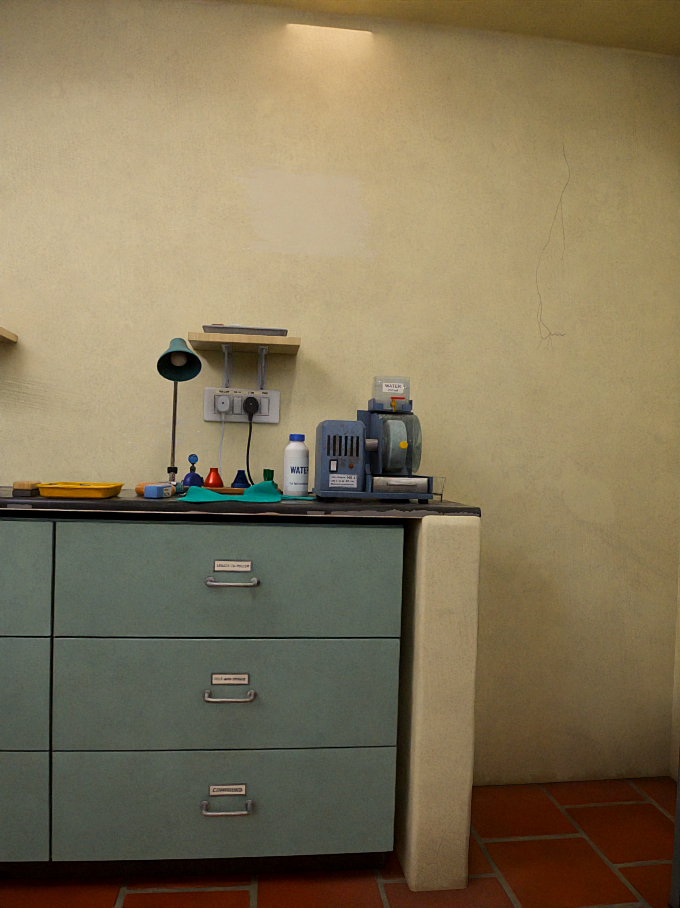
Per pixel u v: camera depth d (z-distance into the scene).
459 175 1.822
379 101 1.795
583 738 1.869
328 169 1.778
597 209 1.871
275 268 1.761
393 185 1.800
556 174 1.856
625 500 1.882
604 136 1.874
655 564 1.894
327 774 1.361
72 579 1.300
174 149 1.729
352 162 1.786
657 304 1.894
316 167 1.774
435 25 1.810
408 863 1.383
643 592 1.890
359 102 1.788
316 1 1.729
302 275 1.770
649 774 1.894
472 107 1.826
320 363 1.776
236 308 1.749
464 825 1.370
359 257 1.789
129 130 1.715
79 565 1.301
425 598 1.359
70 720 1.299
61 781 1.297
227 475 1.747
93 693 1.305
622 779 1.883
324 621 1.360
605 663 1.876
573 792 1.800
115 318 1.712
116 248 1.712
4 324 1.678
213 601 1.333
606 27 1.785
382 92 1.796
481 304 1.830
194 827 1.329
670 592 1.900
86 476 1.704
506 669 1.840
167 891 1.335
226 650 1.336
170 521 1.342
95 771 1.305
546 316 1.853
